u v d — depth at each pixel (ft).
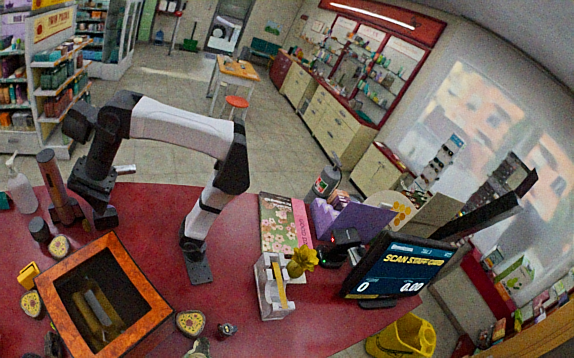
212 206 1.602
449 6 6.161
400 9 8.905
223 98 12.585
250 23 18.301
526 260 5.152
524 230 5.516
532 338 1.681
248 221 2.805
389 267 2.197
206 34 17.688
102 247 1.204
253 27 18.696
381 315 2.524
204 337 1.602
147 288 1.195
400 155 9.765
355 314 2.410
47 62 3.121
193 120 1.156
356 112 10.770
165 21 15.268
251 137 10.662
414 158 9.229
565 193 4.119
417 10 8.170
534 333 1.688
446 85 7.547
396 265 2.207
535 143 4.998
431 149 8.546
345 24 12.788
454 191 7.891
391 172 9.492
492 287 5.854
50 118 4.098
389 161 9.516
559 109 3.972
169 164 7.220
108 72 8.863
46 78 3.392
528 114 5.055
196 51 17.562
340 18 13.209
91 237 1.700
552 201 4.575
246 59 20.954
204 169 7.808
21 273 0.987
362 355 5.070
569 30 1.767
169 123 1.086
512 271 5.308
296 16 18.907
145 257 1.887
